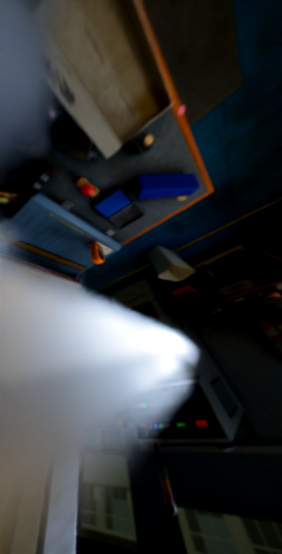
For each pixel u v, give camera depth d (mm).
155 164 357
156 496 1229
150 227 513
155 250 1670
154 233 1582
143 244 1691
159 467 959
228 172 1185
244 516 979
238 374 1401
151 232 1563
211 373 1284
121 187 387
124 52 224
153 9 592
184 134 320
